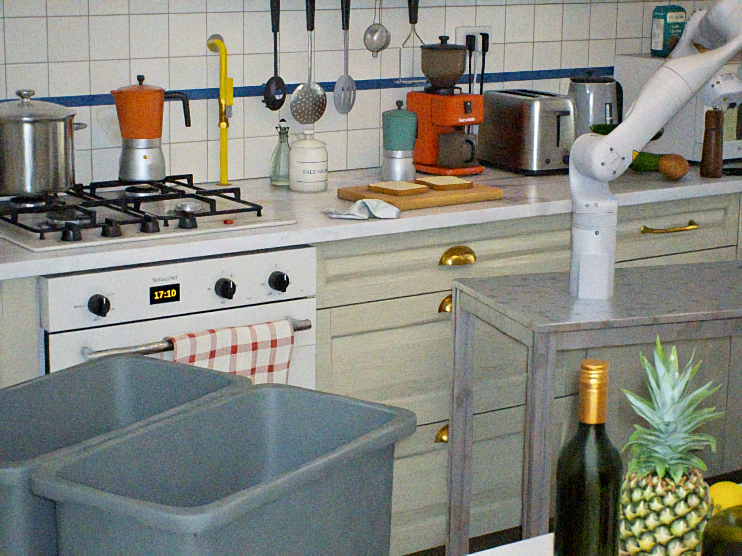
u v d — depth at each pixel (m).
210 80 3.900
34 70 3.643
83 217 3.322
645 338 3.255
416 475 3.744
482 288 3.465
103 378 2.526
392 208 3.529
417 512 3.770
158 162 3.632
